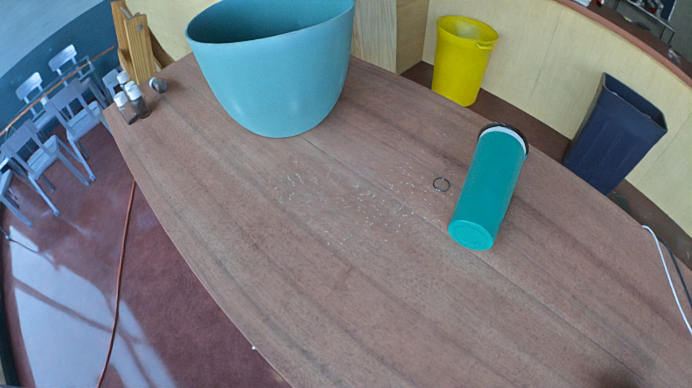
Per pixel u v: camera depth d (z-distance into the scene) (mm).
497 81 2301
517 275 409
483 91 2442
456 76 2073
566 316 362
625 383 279
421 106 635
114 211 1793
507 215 471
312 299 403
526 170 527
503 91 2321
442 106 636
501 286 401
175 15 1545
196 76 760
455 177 520
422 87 678
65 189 1945
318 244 452
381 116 616
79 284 1450
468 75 2036
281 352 360
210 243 455
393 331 375
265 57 381
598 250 420
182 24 1557
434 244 447
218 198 506
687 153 1259
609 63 1466
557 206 477
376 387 332
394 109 629
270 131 534
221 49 364
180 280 1510
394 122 605
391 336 371
